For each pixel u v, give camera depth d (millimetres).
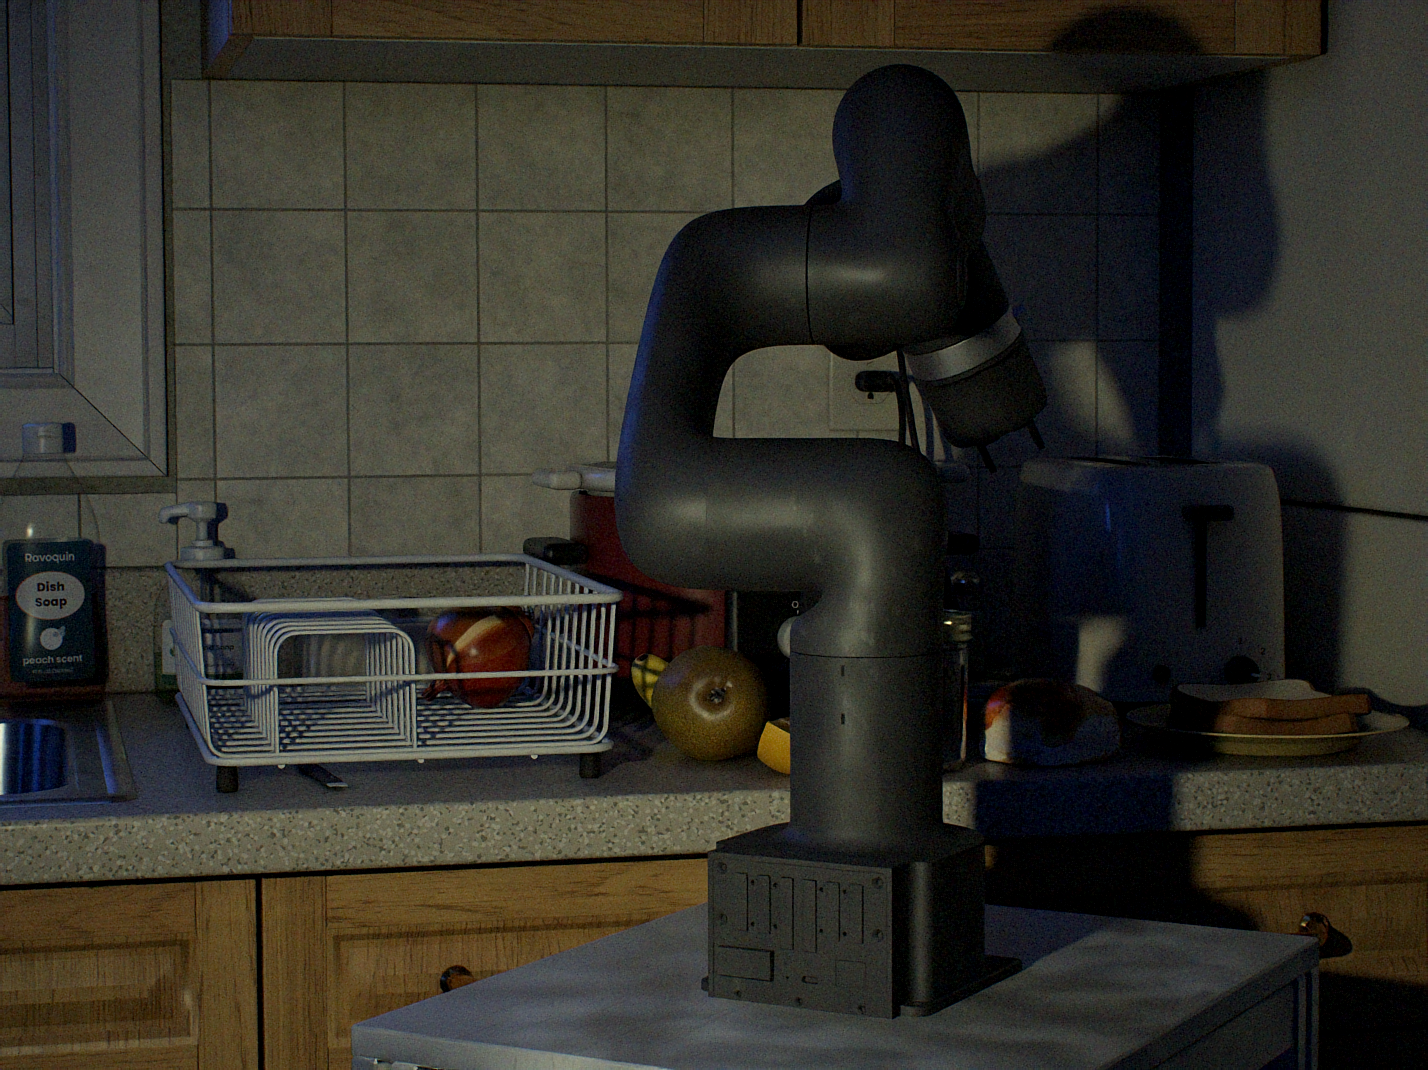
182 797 1748
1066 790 1809
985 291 1843
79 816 1678
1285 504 2273
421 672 2213
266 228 2297
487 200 2336
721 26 2051
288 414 2310
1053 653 2139
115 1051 1717
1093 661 2074
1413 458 2053
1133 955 1553
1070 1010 1425
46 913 1703
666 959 1549
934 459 2435
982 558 2437
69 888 1705
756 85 2368
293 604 1738
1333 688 2185
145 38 2256
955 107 1632
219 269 2291
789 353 2401
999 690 1873
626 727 2063
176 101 2276
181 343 2288
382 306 2322
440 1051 1376
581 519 2114
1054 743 1846
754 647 2053
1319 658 2208
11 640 2137
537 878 1769
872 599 1448
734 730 1855
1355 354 2139
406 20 2000
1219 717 1894
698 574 1476
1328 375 2184
